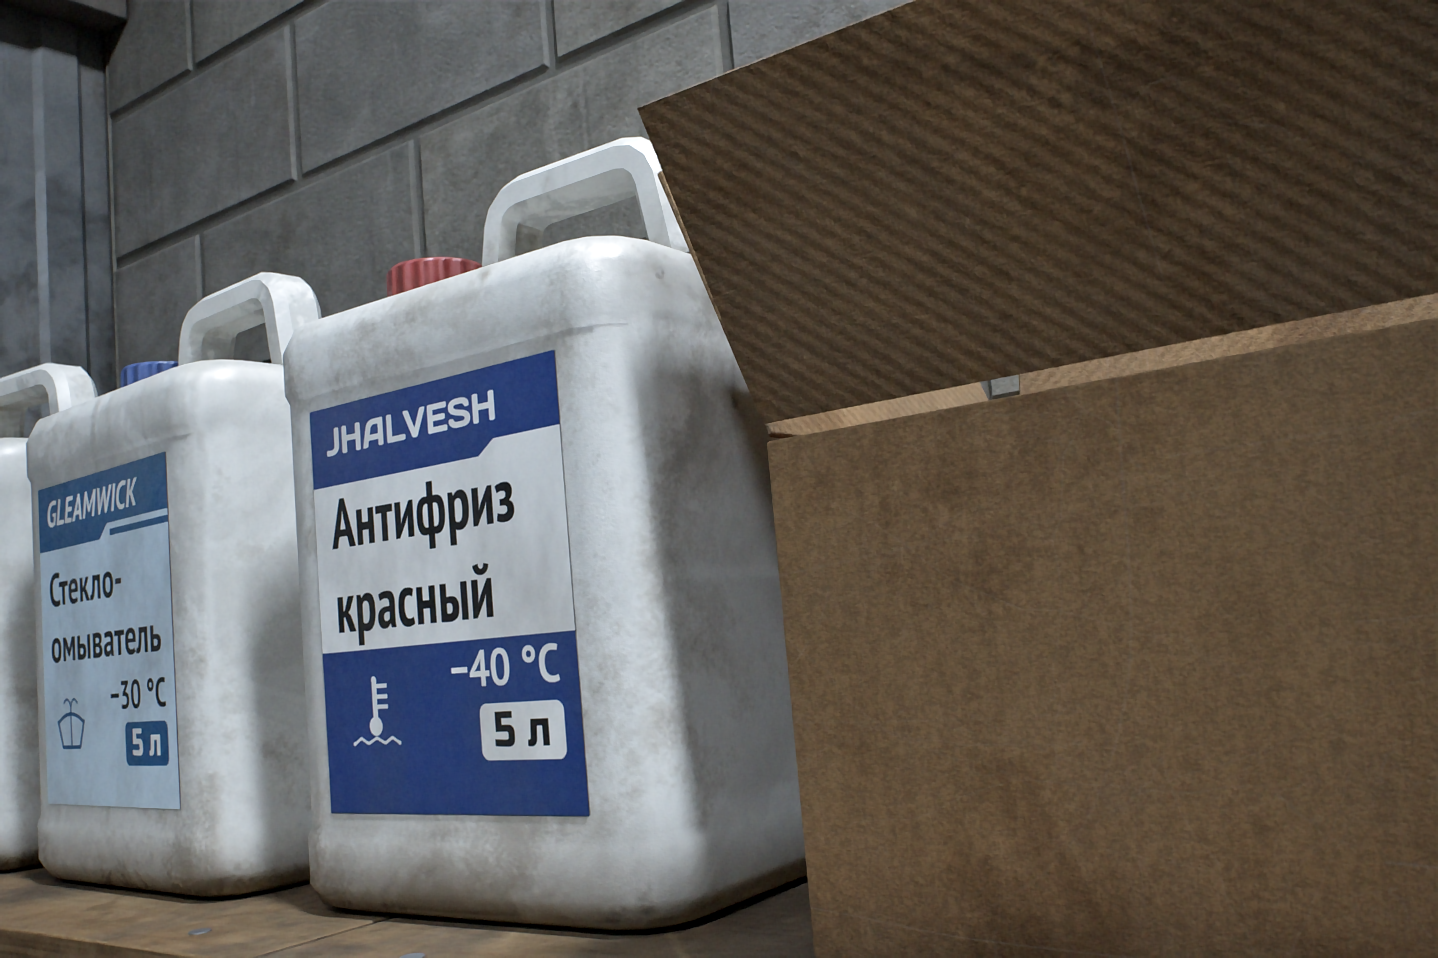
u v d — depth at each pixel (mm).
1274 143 289
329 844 502
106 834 604
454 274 555
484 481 464
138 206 1679
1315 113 283
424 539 480
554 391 447
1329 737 299
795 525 386
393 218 1372
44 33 1677
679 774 431
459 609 469
